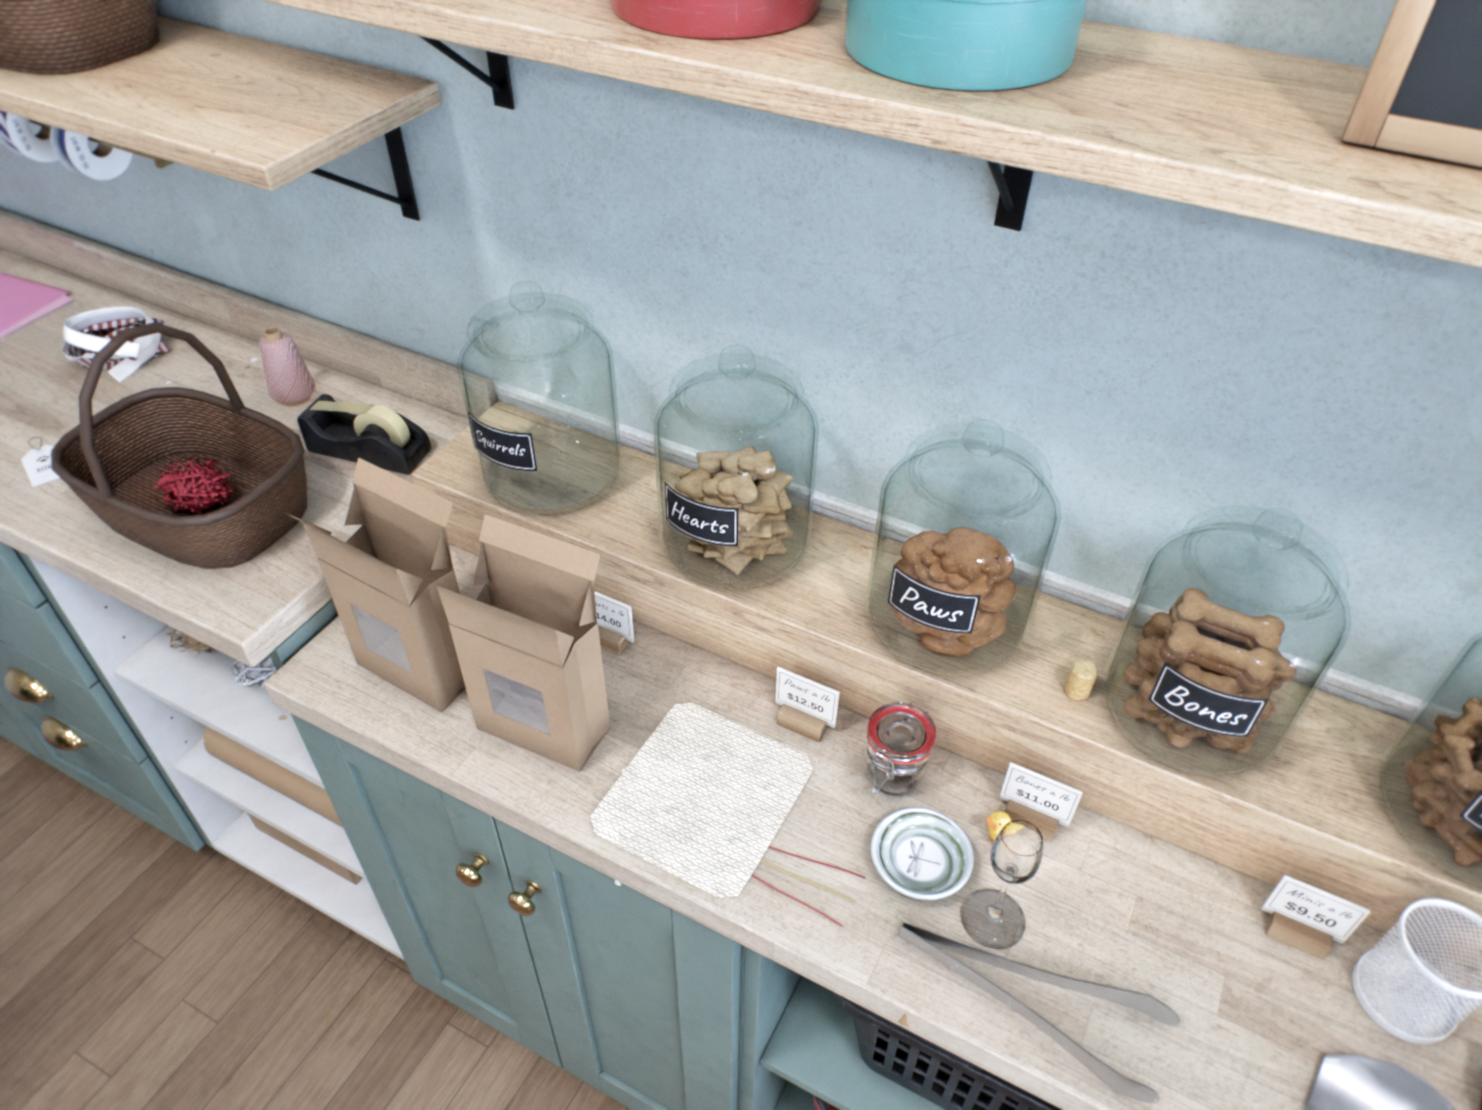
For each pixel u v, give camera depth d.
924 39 0.658
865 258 1.001
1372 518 0.922
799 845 1.025
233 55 1.145
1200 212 0.833
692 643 1.204
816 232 1.008
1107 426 0.989
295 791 1.594
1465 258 0.564
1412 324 0.810
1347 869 0.941
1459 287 0.780
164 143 0.993
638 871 1.004
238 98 1.059
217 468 1.268
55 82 1.082
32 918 1.868
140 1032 1.729
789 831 1.036
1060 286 0.926
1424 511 0.897
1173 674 0.904
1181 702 0.913
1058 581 1.124
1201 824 0.993
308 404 1.430
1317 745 0.997
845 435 1.148
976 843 1.030
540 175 1.125
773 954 0.972
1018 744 1.046
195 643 1.535
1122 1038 0.897
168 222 1.498
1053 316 0.946
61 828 1.997
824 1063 1.274
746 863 1.007
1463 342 0.801
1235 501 0.975
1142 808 1.018
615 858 1.013
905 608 1.005
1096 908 0.982
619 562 1.174
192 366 1.490
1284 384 0.886
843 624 1.099
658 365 1.216
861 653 1.074
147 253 1.572
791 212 1.008
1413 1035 0.892
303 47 1.172
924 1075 1.180
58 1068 1.688
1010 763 1.013
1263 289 0.846
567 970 1.311
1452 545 0.903
